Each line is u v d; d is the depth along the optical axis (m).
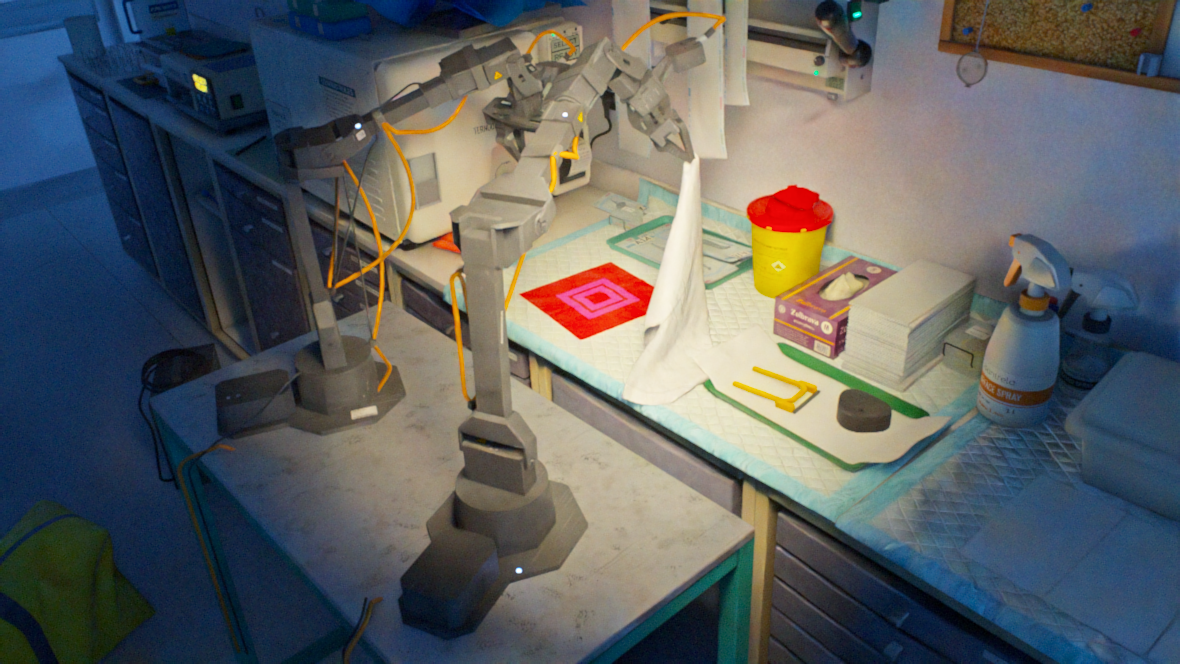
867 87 1.556
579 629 1.131
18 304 3.818
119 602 2.220
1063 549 1.137
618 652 1.145
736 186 1.879
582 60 1.259
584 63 1.246
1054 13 1.292
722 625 1.354
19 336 3.588
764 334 1.540
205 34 3.590
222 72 2.606
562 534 1.261
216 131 2.714
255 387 1.525
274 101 2.140
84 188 4.881
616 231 1.987
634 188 2.097
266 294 2.696
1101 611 1.052
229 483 1.402
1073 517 1.182
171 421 1.549
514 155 1.558
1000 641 1.105
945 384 1.448
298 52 1.948
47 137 4.689
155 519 2.641
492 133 1.838
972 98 1.437
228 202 2.674
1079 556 1.126
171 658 2.213
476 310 1.127
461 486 1.243
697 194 1.430
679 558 1.224
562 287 1.780
